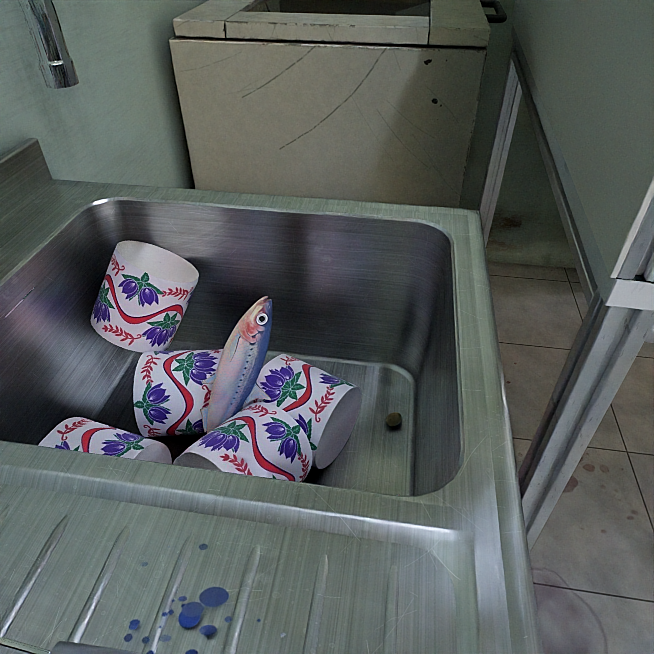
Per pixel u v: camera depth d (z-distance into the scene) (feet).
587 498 4.268
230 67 3.394
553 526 4.083
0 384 1.839
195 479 1.211
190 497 1.179
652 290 1.590
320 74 3.334
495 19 3.466
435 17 3.282
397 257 2.266
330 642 0.969
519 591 1.013
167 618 1.001
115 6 2.905
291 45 3.250
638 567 3.837
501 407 1.368
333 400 2.001
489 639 0.953
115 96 2.994
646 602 3.651
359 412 2.421
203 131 3.709
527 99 3.605
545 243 6.645
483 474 1.219
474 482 1.203
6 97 2.190
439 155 3.553
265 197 2.287
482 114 5.751
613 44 1.821
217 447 1.766
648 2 1.557
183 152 3.986
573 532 4.045
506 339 5.755
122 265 2.116
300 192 3.901
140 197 2.300
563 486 2.341
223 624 0.993
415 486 2.078
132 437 1.900
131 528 1.141
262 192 3.951
